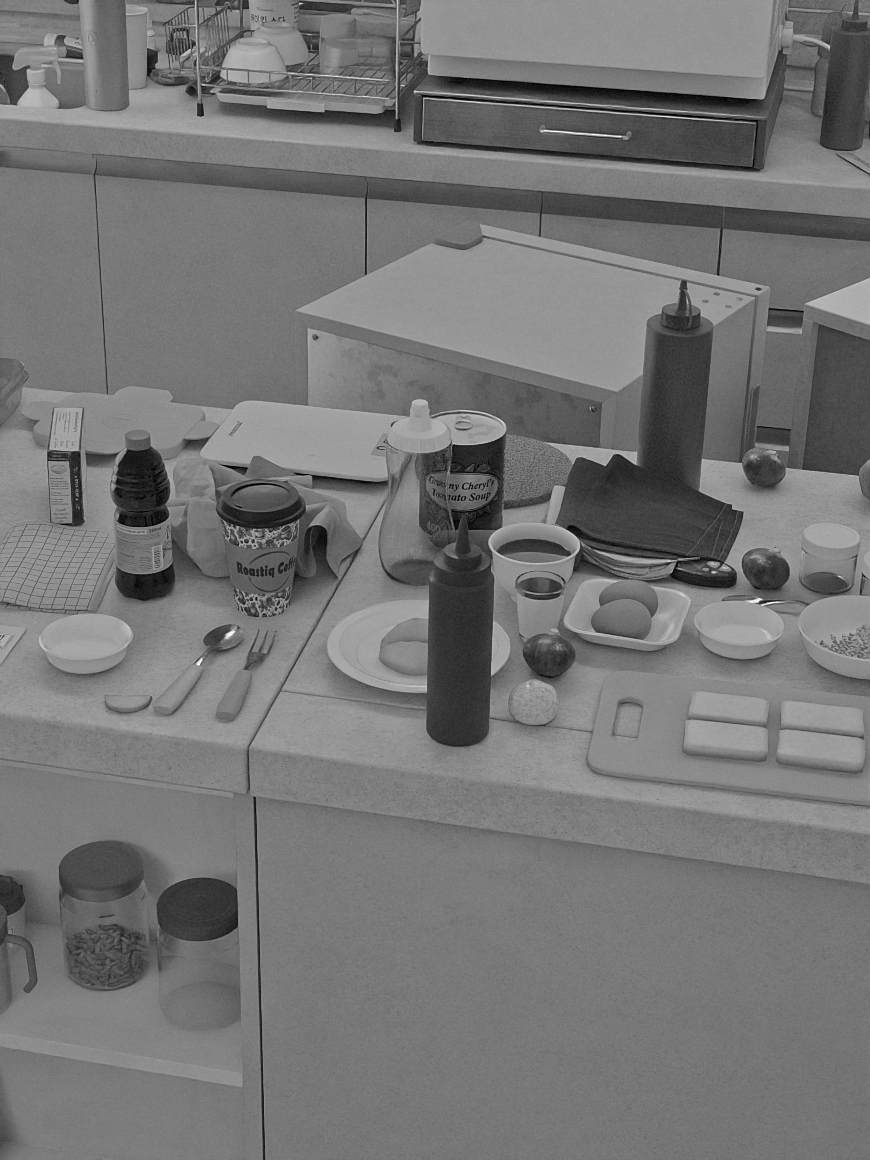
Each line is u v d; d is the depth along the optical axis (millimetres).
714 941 1785
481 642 1737
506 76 3358
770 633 1946
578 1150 1928
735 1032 1825
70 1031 2034
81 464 2113
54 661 1866
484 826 1758
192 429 2332
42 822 2123
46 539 2098
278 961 1903
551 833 1746
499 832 1782
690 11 3197
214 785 1801
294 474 2221
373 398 2708
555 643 1869
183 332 3629
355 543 2088
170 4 3983
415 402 1976
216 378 3656
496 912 1822
